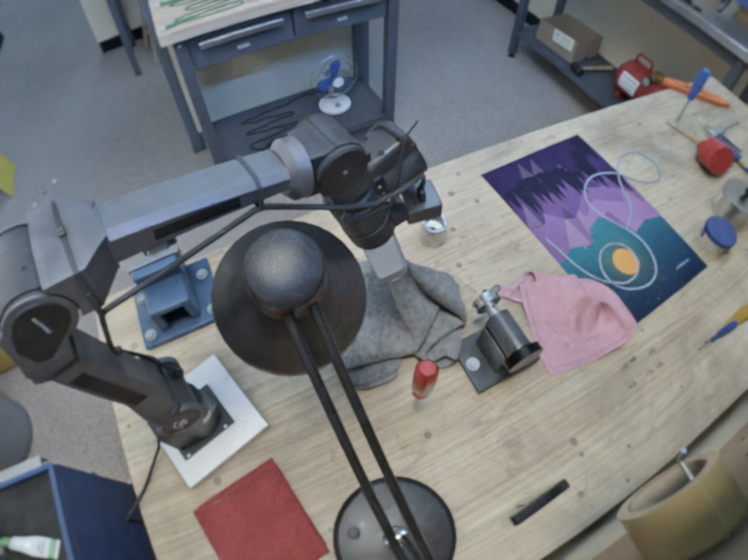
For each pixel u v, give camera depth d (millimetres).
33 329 267
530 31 2514
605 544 506
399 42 2737
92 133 2307
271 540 555
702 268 803
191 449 607
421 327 668
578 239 833
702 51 1862
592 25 2438
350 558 539
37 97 2544
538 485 606
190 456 602
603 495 594
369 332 697
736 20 1449
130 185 2086
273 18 1405
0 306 251
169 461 614
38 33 3067
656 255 817
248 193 347
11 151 2263
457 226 844
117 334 718
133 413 649
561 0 2437
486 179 907
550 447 634
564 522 576
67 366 330
